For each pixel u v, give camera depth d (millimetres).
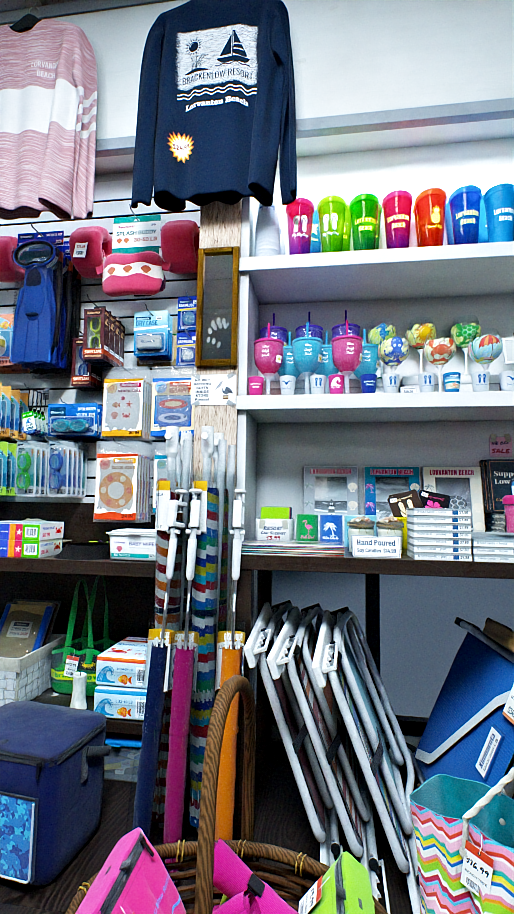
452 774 1289
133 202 1589
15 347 1810
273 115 1554
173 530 1257
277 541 1359
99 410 1868
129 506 1725
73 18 1789
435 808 911
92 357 1776
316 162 1934
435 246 1522
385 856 1188
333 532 1508
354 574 1811
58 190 1624
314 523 1533
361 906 766
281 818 1324
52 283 1802
